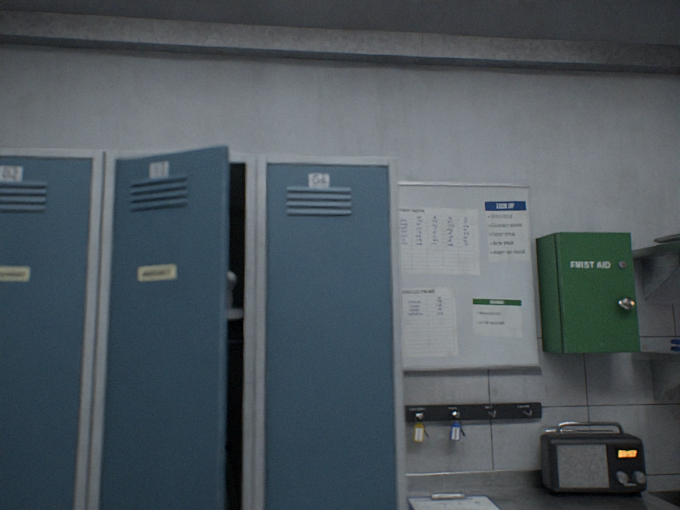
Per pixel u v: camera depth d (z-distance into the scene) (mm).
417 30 1674
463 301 1559
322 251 1089
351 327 1075
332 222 1099
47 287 1020
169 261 988
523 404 1541
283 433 1033
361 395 1060
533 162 1660
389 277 1098
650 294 1614
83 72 1537
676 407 1608
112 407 997
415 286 1548
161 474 940
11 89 1508
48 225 1035
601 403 1583
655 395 1593
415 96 1645
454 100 1658
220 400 914
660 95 1741
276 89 1597
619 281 1498
